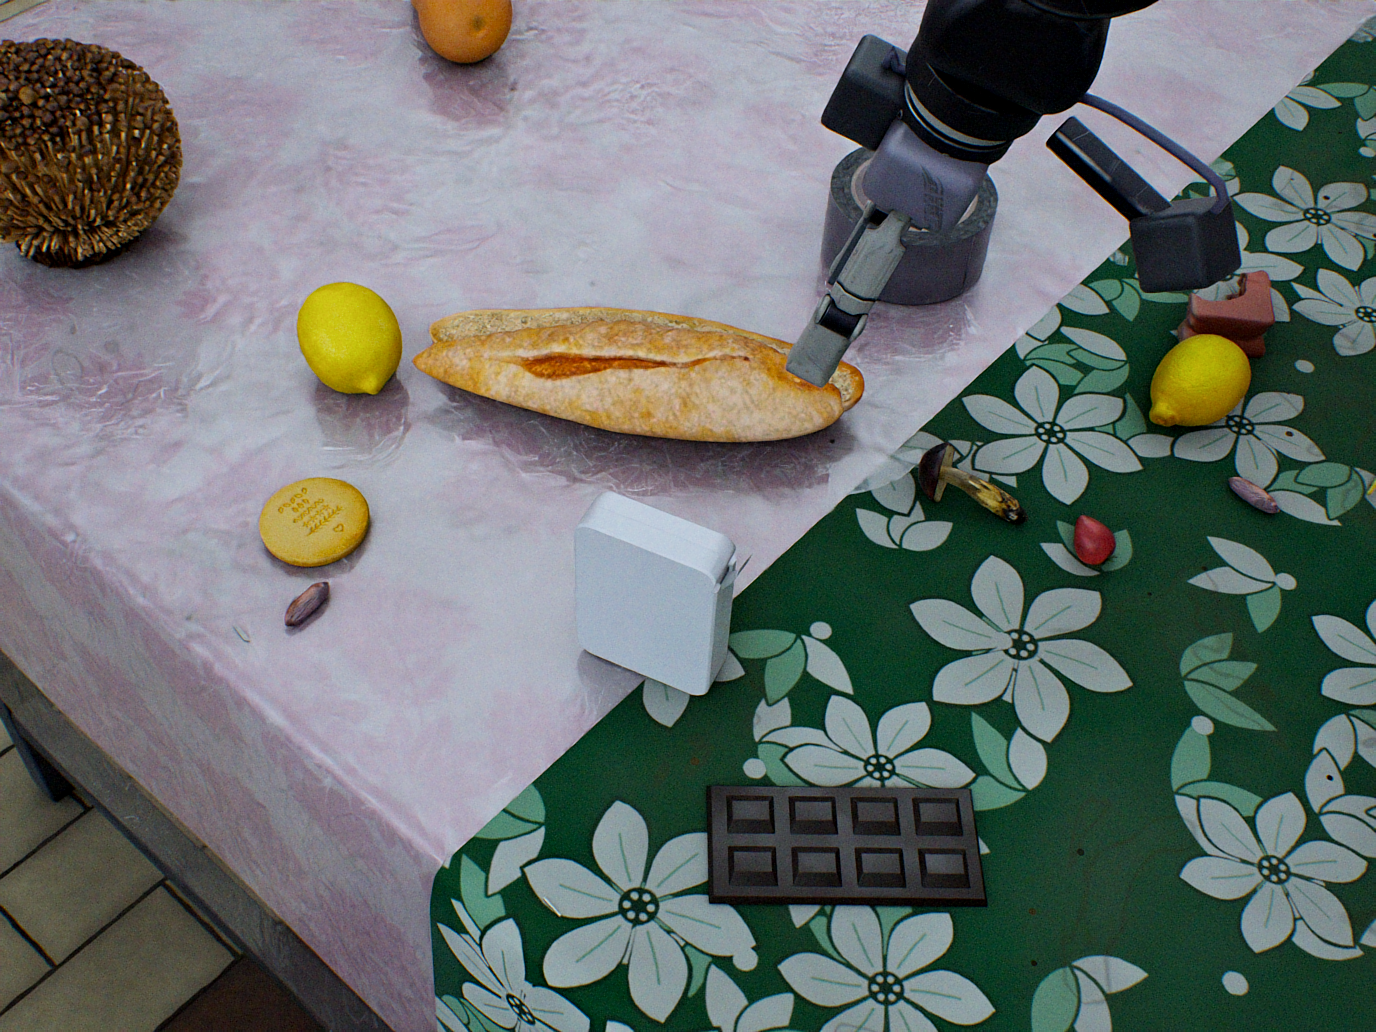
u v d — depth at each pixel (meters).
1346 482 0.942
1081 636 0.861
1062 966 0.737
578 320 0.977
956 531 0.907
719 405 0.909
